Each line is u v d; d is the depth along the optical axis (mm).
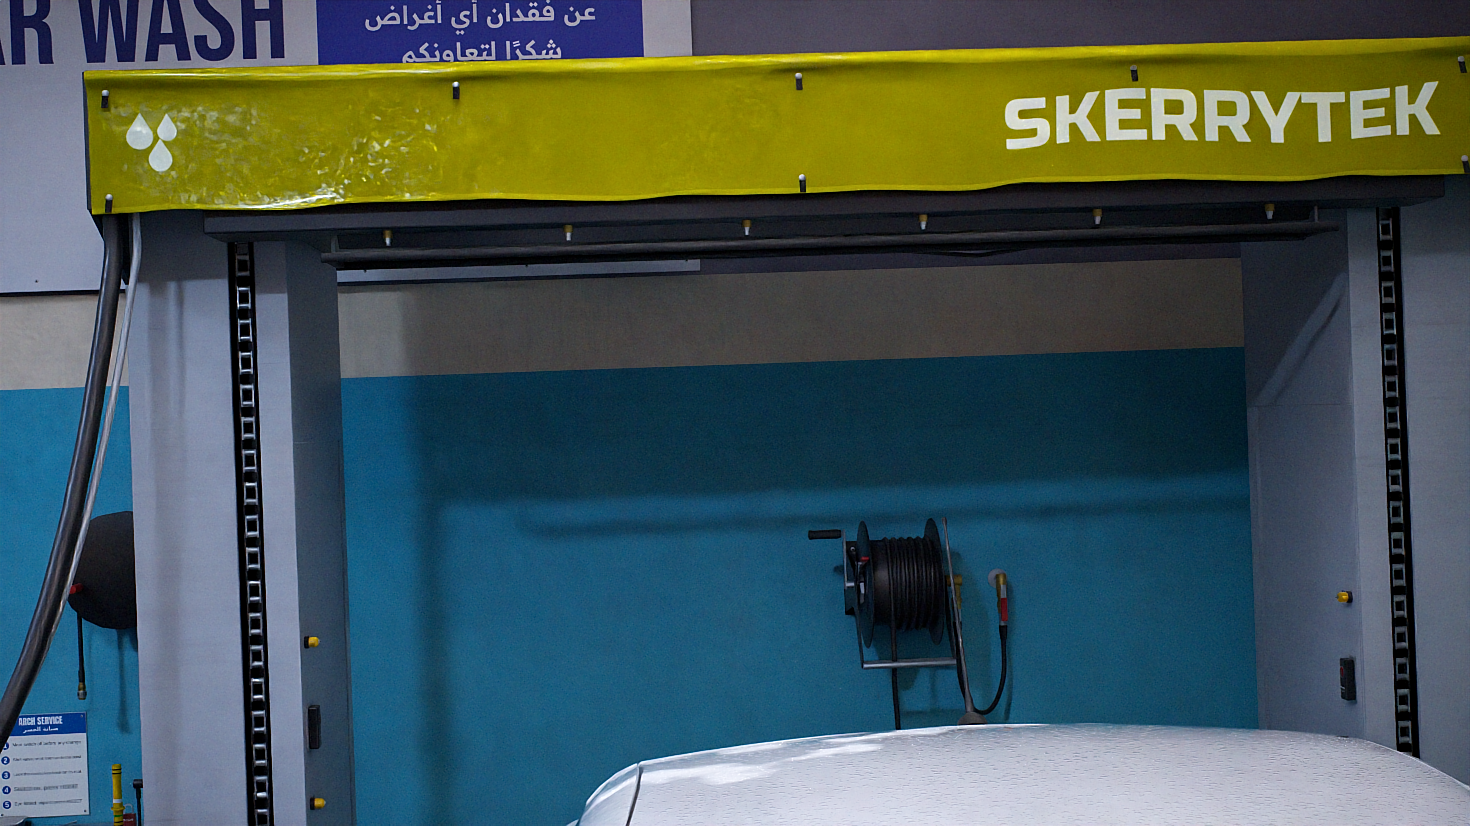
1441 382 4652
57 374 5618
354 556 5670
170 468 4458
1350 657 4706
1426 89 4343
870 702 5765
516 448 5702
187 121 4167
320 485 4856
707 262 5742
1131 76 4290
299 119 4182
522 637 5700
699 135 4237
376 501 5675
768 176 4246
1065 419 5808
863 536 5501
